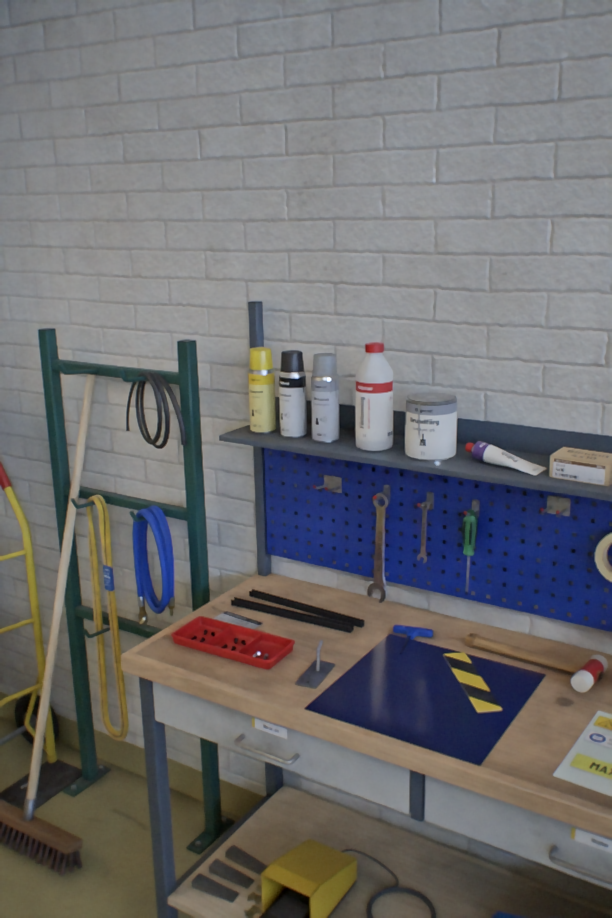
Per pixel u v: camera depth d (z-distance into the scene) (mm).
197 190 2316
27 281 2732
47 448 2869
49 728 3051
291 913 2096
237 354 2375
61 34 2429
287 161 2155
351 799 2542
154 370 2408
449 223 1978
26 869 2598
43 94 2515
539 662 1945
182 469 2580
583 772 1595
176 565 2688
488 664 1969
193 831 2743
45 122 2537
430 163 1968
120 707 2729
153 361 2539
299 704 1829
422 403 1904
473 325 2006
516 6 1794
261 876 2118
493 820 1642
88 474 2796
